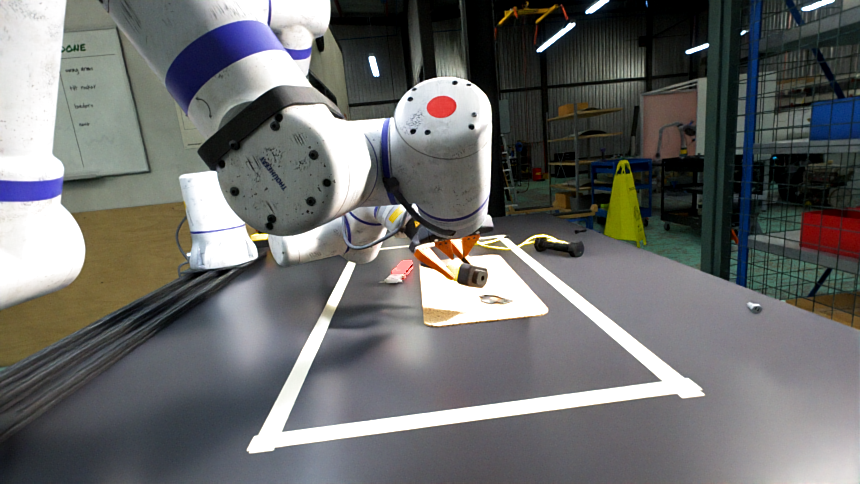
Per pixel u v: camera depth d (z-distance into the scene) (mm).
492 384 552
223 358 714
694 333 636
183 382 643
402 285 1027
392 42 14694
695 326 659
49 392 608
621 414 467
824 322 630
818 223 1195
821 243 1193
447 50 14866
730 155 1370
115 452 489
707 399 478
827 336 589
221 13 319
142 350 784
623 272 957
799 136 6076
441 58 14903
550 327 707
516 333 697
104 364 717
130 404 593
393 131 461
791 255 1254
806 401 458
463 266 762
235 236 1334
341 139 342
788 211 5899
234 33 321
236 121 311
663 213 5416
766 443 403
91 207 3008
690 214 5311
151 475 444
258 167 319
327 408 535
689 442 415
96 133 2904
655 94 6929
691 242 4774
